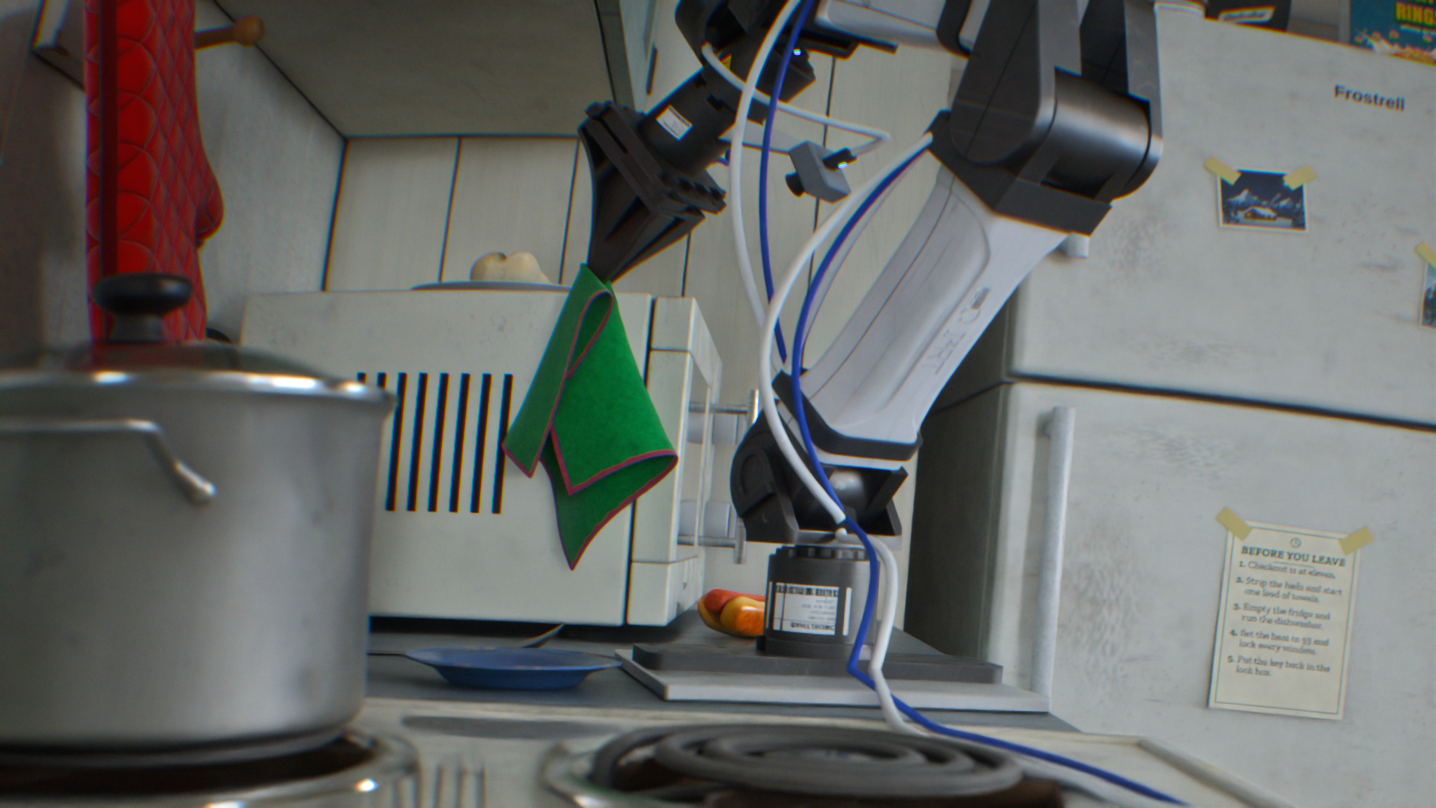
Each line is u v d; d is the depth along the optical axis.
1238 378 1.635
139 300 0.498
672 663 0.856
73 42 0.713
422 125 1.446
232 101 1.094
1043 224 0.776
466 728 0.678
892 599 0.816
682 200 0.946
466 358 1.095
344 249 1.516
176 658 0.463
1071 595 1.653
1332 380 1.649
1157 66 0.758
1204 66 1.562
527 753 0.620
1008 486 1.624
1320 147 1.597
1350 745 1.728
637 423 0.979
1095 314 1.601
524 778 0.561
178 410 0.445
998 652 1.654
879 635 0.812
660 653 0.854
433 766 0.572
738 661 0.868
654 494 1.128
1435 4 1.807
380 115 1.393
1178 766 0.720
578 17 1.104
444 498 1.113
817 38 0.911
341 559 0.520
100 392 0.428
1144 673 1.680
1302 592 1.686
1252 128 1.583
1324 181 1.605
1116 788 0.641
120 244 0.705
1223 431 1.643
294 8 1.022
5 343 0.772
